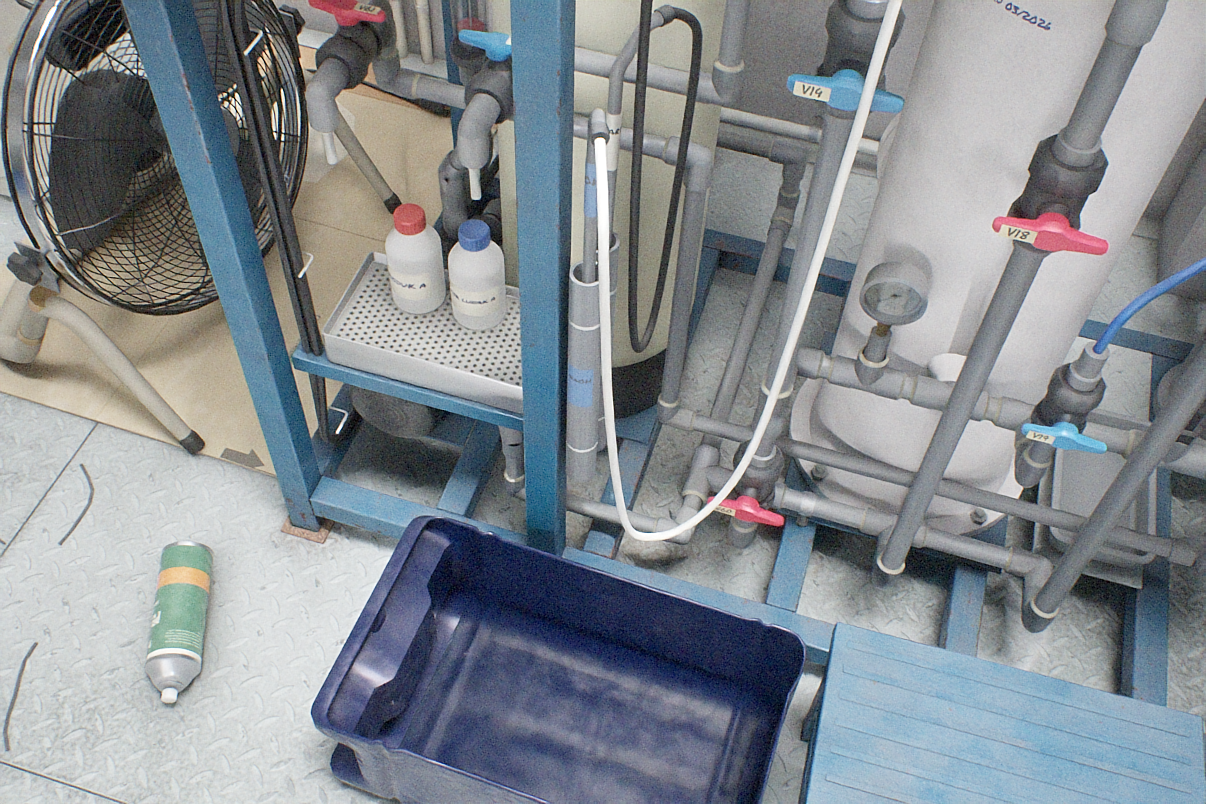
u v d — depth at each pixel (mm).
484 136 1094
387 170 2078
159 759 1447
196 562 1545
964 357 1308
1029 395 1384
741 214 2050
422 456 1725
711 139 1355
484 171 1637
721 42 1092
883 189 1296
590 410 1243
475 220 1306
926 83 1151
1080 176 930
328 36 2305
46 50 1422
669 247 1246
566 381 1256
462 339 1375
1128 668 1478
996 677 1273
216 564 1609
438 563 1440
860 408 1469
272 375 1369
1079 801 1196
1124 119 1050
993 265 1201
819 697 1387
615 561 1527
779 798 1441
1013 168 1110
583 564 1392
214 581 1593
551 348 1175
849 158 875
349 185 2052
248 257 1238
